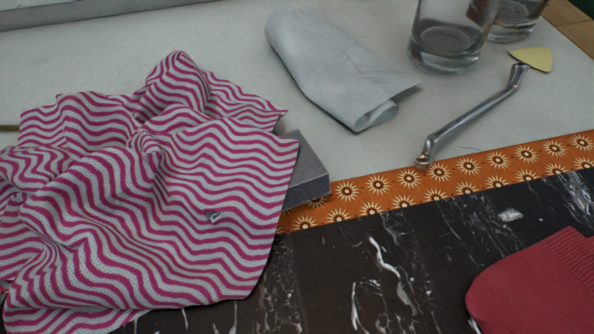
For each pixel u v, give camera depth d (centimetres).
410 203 31.3
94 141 32.5
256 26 49.3
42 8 49.5
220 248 27.9
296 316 25.7
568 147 34.5
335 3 52.3
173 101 35.9
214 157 30.3
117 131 33.7
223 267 27.6
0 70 45.3
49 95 42.0
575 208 30.2
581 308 24.9
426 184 32.5
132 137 30.8
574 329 23.9
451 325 25.0
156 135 31.4
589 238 28.4
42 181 27.1
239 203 27.3
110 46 47.6
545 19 48.0
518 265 27.0
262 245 27.7
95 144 32.5
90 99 32.3
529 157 33.9
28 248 29.0
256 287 27.1
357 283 27.0
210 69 43.9
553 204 30.5
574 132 35.7
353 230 29.7
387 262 27.9
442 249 28.4
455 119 35.0
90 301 24.8
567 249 27.6
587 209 30.1
